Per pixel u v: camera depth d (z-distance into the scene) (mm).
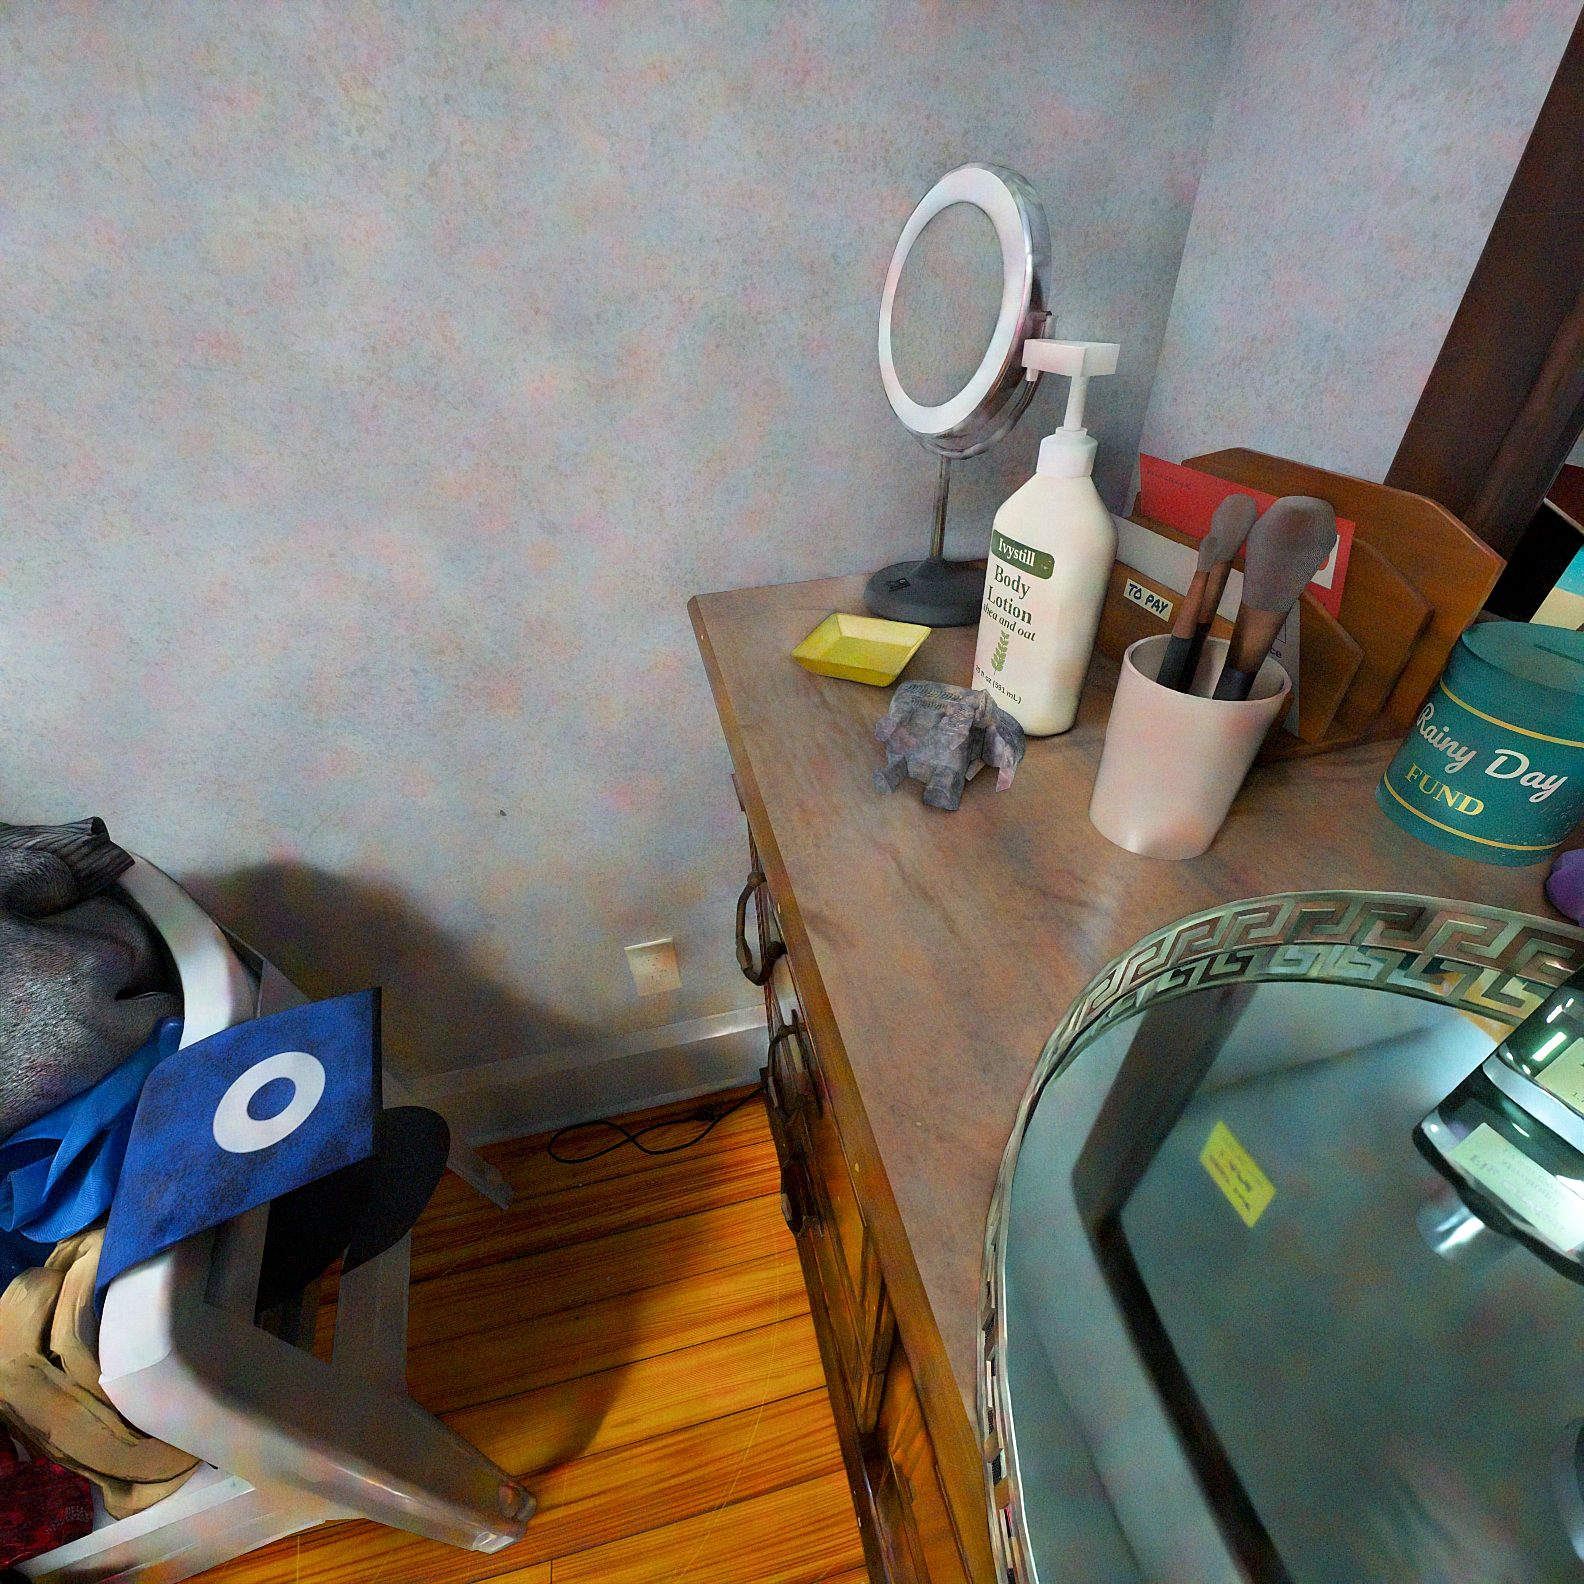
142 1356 416
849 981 303
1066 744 442
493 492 612
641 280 546
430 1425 665
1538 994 272
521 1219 1077
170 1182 470
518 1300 988
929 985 299
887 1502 649
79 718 642
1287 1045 261
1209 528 465
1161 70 536
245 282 492
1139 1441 173
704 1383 904
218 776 707
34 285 465
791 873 359
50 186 439
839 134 518
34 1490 462
